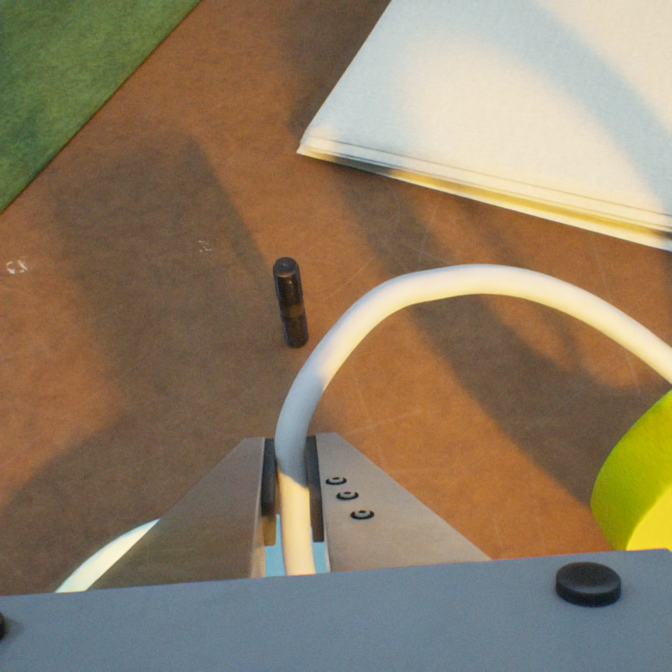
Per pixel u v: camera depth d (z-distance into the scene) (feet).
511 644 0.261
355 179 1.387
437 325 1.208
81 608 0.293
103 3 1.695
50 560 1.034
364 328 0.574
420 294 0.583
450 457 1.086
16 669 0.261
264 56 1.587
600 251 1.271
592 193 1.292
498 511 1.040
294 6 1.675
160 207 1.373
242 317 1.234
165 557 0.416
